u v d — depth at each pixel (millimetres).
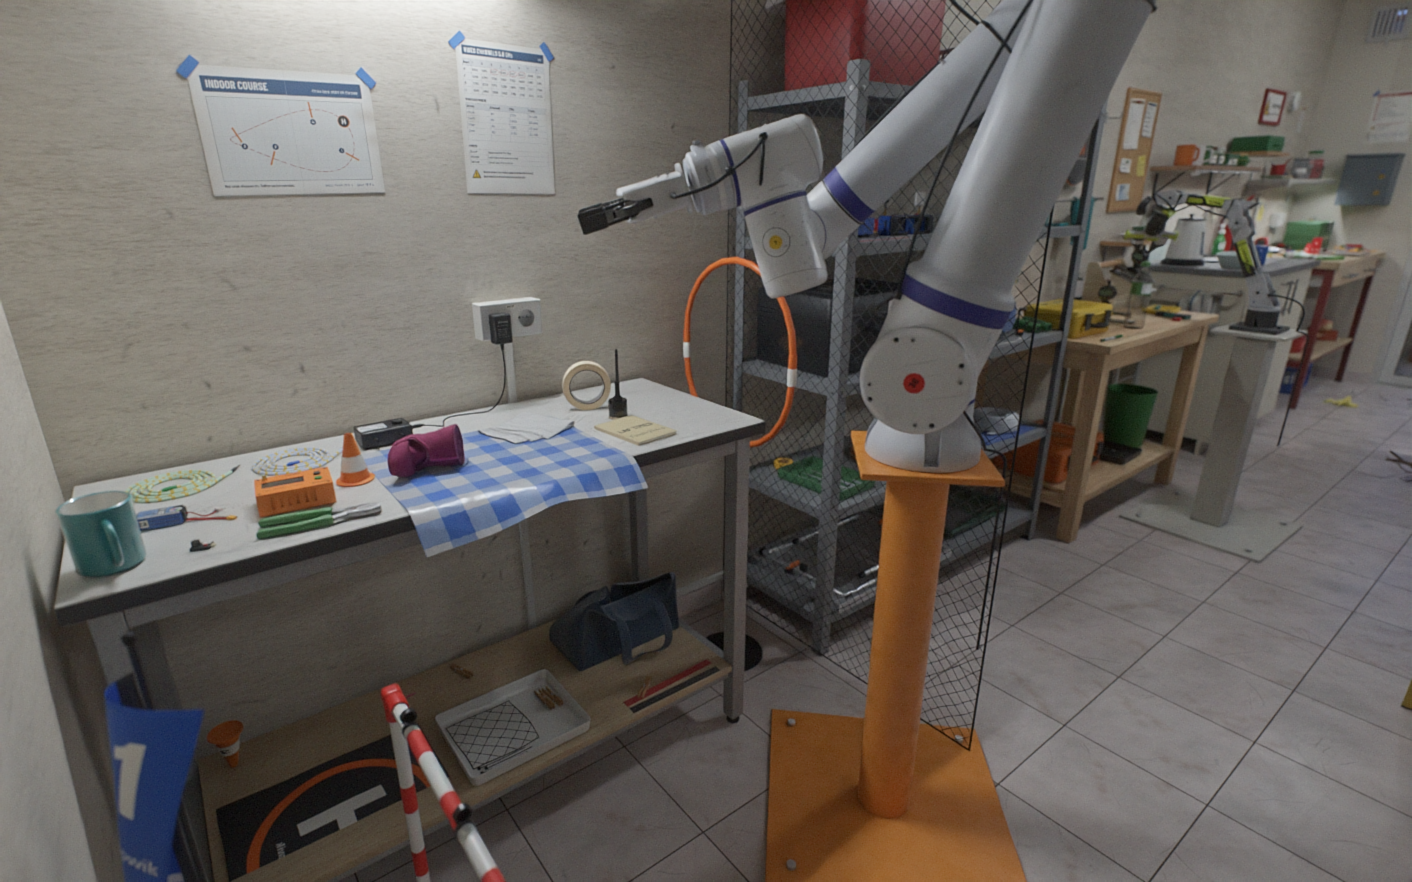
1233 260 3315
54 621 956
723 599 2340
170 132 1205
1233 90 3806
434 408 1604
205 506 1146
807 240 1066
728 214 1911
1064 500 2659
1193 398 3497
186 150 1224
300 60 1288
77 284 1183
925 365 990
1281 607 2260
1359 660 2005
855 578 2204
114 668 941
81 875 788
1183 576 2446
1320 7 4263
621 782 1620
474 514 1144
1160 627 2165
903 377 1007
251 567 989
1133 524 2826
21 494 950
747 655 2036
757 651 2058
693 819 1522
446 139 1473
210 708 1479
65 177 1141
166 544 1022
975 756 1666
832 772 1625
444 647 1776
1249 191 4284
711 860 1428
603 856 1440
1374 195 4447
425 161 1460
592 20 1595
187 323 1287
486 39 1471
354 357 1474
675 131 1798
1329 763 1650
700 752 1704
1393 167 4357
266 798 1358
